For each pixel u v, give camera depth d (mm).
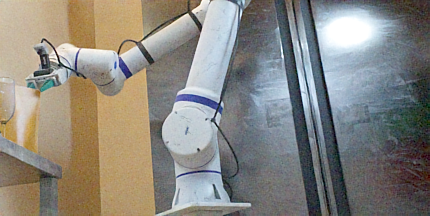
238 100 2271
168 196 2197
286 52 2345
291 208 2090
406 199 2022
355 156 2107
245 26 2375
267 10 2379
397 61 2196
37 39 2585
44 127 2512
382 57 2213
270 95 2252
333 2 2332
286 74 2313
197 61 1787
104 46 3405
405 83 2161
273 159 2164
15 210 2139
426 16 2233
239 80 2299
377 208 2031
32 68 2484
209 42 1794
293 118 2206
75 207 2722
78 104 2978
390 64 2198
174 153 1662
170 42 1994
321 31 2300
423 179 2033
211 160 1826
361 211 2039
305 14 2385
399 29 2238
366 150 2107
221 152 2214
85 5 3348
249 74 2299
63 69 1760
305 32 2358
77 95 2984
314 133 2167
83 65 1841
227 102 2278
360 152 2109
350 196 2063
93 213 2948
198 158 1703
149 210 3015
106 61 1829
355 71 2216
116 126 3215
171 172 2227
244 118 2241
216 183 1833
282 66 2283
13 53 2324
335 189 2123
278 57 2299
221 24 1812
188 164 1758
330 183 2093
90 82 3223
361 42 2251
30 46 2498
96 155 3132
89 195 2931
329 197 2078
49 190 1577
